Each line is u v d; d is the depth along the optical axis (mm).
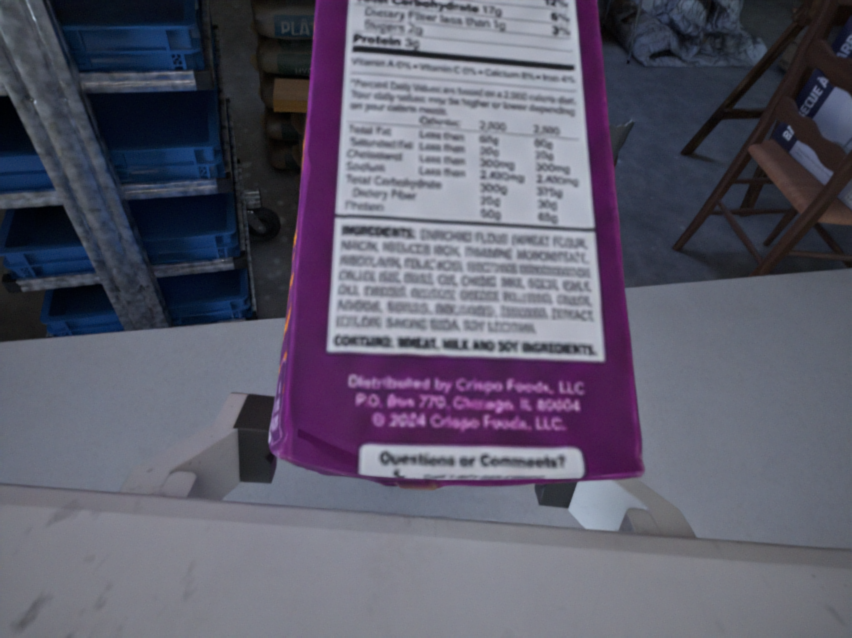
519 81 109
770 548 106
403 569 92
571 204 102
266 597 84
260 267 1710
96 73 735
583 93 109
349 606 85
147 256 982
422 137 103
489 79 108
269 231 1766
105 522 93
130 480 112
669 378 649
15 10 625
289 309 97
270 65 1708
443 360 91
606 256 100
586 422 91
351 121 103
